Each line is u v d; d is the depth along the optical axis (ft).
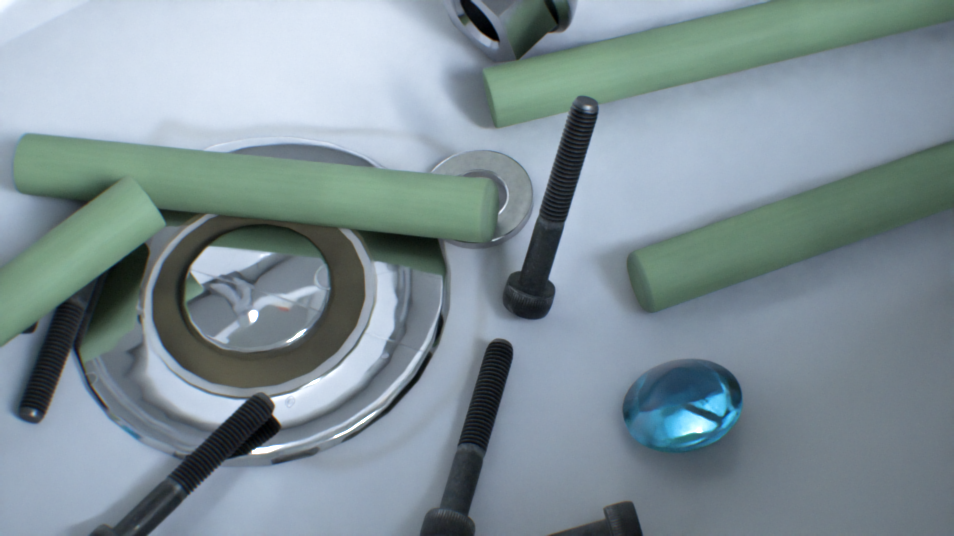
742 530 1.299
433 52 1.491
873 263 1.384
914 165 1.374
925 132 1.430
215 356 1.382
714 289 1.364
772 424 1.333
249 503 1.331
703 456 1.325
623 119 1.452
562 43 1.487
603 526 1.282
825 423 1.331
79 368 1.384
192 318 1.387
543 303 1.362
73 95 1.494
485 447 1.323
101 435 1.361
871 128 1.435
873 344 1.355
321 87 1.482
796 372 1.349
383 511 1.322
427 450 1.340
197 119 1.476
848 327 1.362
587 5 1.501
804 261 1.388
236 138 1.466
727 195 1.417
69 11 1.530
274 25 1.512
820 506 1.304
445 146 1.451
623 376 1.356
